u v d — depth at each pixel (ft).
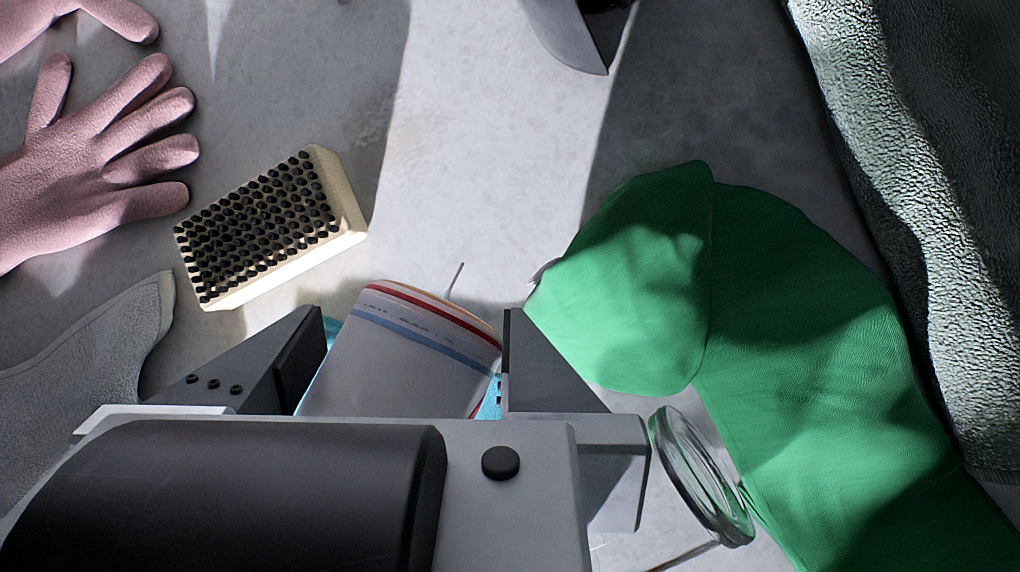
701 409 0.971
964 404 0.793
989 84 0.826
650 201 0.832
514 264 1.060
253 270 1.121
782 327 0.830
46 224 1.312
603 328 0.885
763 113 0.948
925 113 0.776
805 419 0.837
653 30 0.996
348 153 1.153
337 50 1.162
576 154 1.031
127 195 1.255
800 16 0.860
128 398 1.189
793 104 0.936
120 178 1.266
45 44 1.377
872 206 0.838
